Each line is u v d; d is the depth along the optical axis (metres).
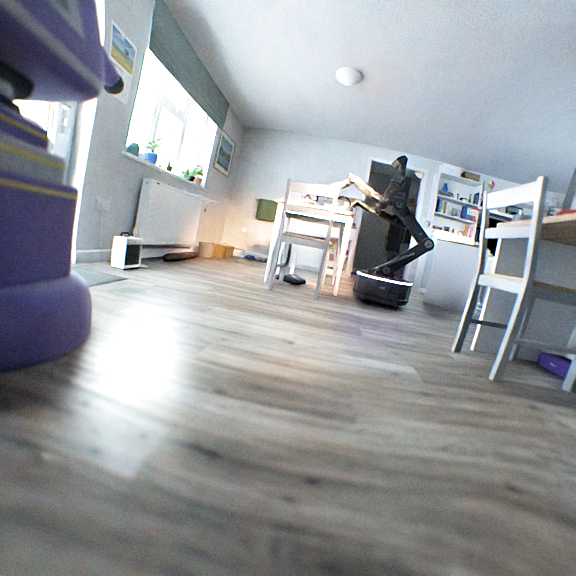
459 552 0.348
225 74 2.982
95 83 0.706
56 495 0.326
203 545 0.304
